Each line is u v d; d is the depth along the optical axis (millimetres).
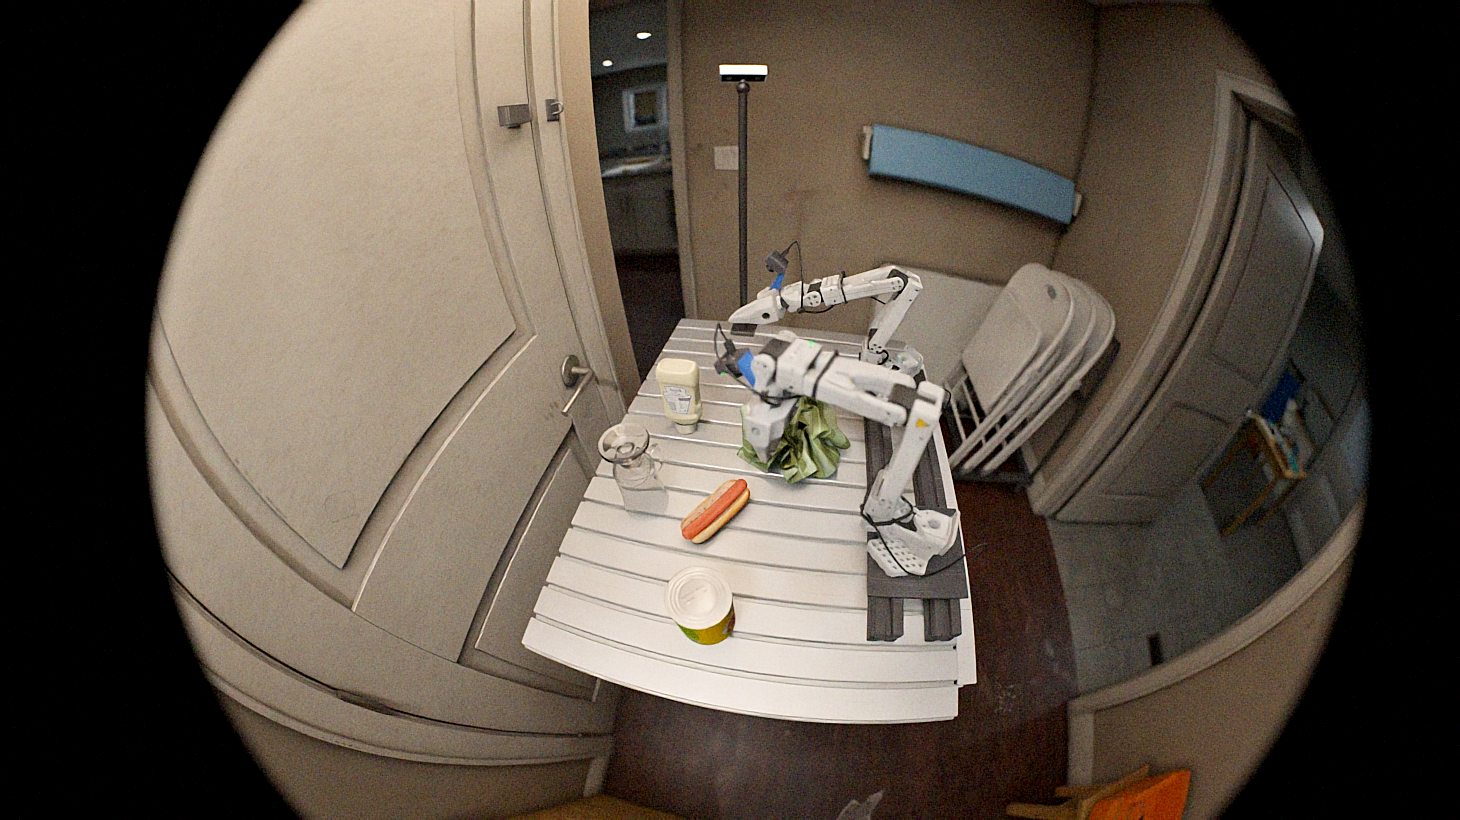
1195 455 955
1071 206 1136
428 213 291
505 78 308
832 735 912
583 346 731
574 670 717
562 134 470
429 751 226
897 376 357
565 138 481
